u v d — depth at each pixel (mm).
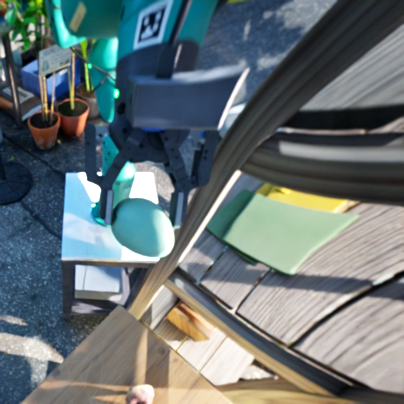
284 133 318
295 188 317
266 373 1229
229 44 2432
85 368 574
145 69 254
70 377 569
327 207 616
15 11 1269
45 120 1930
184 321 741
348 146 297
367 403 466
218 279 577
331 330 516
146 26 249
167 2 241
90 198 986
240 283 567
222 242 617
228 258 597
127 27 262
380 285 555
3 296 1550
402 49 318
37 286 1556
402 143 291
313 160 298
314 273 564
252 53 2321
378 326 519
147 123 210
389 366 495
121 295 1324
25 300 1524
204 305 571
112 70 636
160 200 1742
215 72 201
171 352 569
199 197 410
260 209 631
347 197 305
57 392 558
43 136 1937
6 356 1394
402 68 308
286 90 278
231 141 324
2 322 1480
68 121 1959
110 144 683
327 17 258
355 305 534
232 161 337
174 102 198
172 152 282
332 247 587
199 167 287
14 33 1372
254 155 320
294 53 269
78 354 589
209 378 803
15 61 2708
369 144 295
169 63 201
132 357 574
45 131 1891
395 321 523
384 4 251
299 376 501
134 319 610
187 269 596
